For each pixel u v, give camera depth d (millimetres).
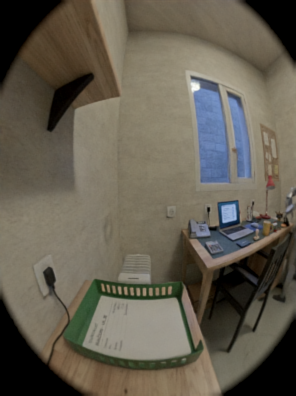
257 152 1226
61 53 132
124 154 1182
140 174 1194
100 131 710
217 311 872
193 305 933
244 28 613
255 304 695
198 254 731
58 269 271
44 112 211
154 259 1231
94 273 546
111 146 975
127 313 301
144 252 1225
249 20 455
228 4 422
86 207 544
